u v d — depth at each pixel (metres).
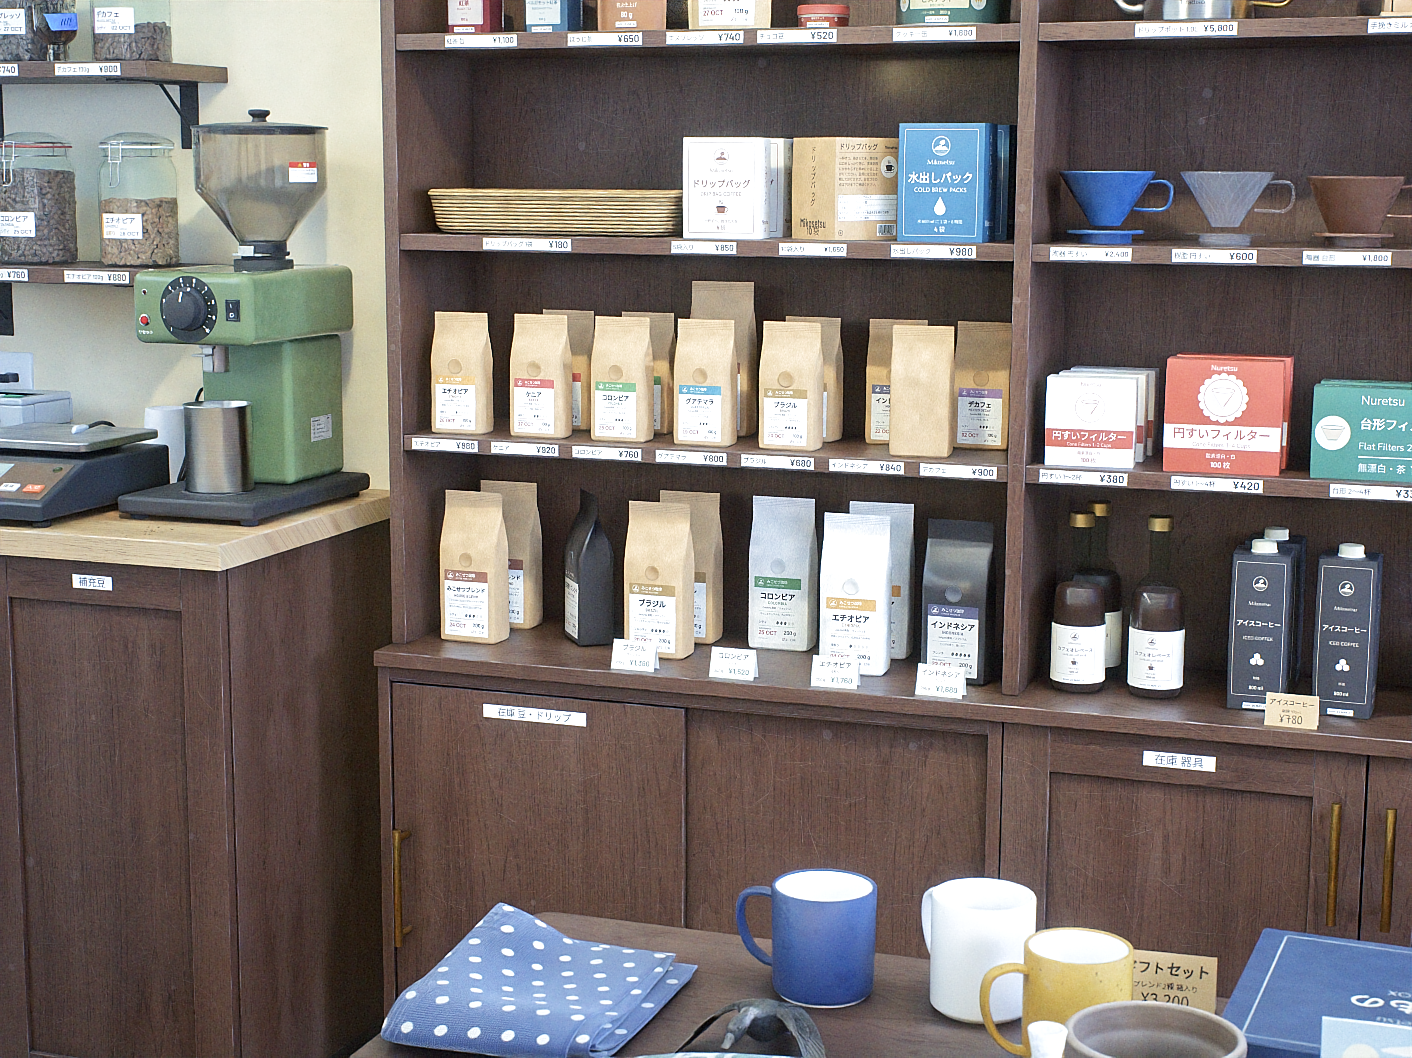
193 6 3.370
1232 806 2.726
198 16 3.370
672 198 2.942
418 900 3.136
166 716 2.980
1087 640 2.829
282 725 3.084
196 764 2.966
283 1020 3.137
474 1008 1.609
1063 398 2.784
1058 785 2.797
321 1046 3.247
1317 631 2.731
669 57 3.116
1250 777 2.705
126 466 3.166
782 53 3.019
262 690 3.027
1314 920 2.705
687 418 2.969
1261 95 2.854
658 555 3.022
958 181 2.799
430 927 3.136
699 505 3.132
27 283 3.548
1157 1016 1.451
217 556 2.888
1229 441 2.723
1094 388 2.772
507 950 1.725
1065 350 2.990
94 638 3.000
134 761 3.009
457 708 3.068
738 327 3.056
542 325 3.046
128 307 3.491
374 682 3.336
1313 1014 1.497
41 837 3.081
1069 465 2.796
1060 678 2.848
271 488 3.154
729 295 3.071
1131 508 2.992
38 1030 3.134
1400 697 2.840
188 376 3.473
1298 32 2.601
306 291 3.141
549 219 2.984
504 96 3.210
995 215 2.899
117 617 2.982
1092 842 2.793
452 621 3.142
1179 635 2.807
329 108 3.319
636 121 3.147
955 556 2.892
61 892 3.084
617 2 2.962
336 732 3.233
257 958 3.058
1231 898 2.744
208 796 2.967
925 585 2.898
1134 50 2.899
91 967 3.086
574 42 2.906
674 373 2.969
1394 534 2.882
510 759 3.052
